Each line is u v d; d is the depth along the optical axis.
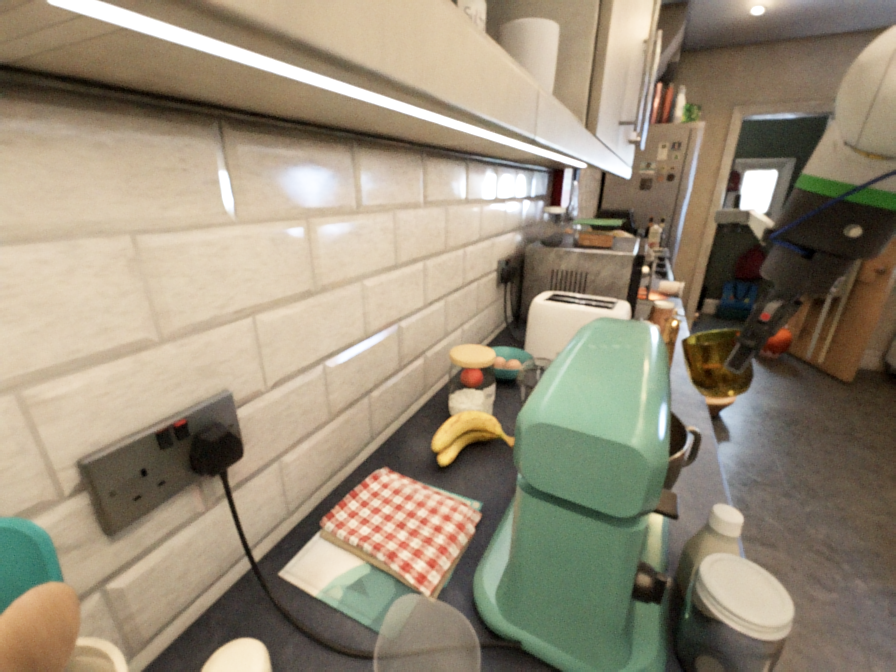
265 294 0.485
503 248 1.291
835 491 1.934
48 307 0.306
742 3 2.461
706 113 3.400
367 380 0.713
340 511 0.595
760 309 0.454
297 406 0.566
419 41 0.156
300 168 0.501
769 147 3.980
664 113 3.044
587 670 0.395
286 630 0.457
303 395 0.573
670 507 0.381
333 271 0.586
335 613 0.476
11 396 0.298
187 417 0.412
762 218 0.480
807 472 2.062
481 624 0.465
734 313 4.425
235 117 0.413
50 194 0.296
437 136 0.627
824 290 0.443
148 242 0.362
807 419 2.535
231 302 0.445
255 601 0.489
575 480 0.338
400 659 0.430
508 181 1.227
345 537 0.553
